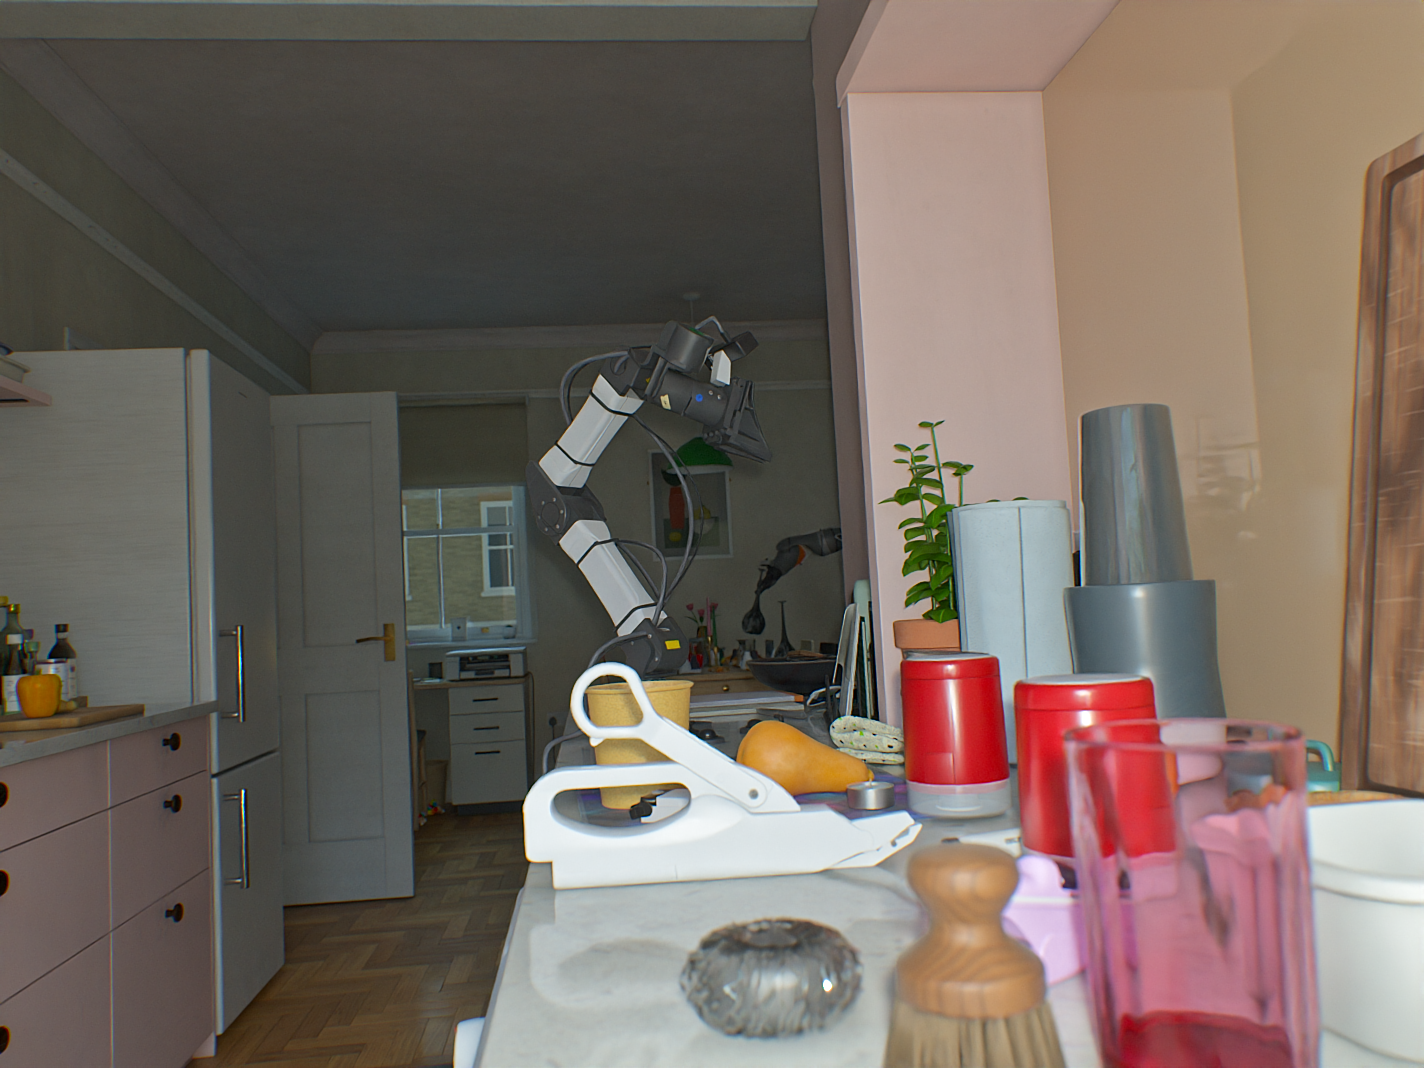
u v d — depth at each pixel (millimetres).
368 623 4468
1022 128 1440
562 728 6790
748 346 1609
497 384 6904
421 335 6809
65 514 2963
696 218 5101
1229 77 1036
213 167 4275
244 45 3403
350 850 4388
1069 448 1411
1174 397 1156
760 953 448
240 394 3301
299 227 4954
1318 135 917
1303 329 947
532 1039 452
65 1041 2091
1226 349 1060
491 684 6181
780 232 5354
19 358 2980
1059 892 491
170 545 2983
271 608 3516
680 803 876
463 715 6174
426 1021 3026
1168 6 1135
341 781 4417
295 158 4230
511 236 5210
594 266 5723
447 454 6826
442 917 4081
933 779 843
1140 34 1193
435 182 4527
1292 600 978
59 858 2097
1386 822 506
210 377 3042
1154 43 1165
